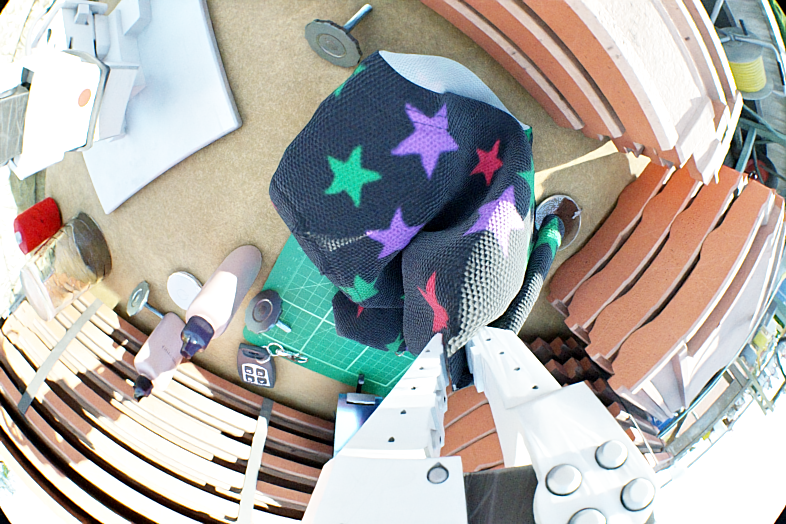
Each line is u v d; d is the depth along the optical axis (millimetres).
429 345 100
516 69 118
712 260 100
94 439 104
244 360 238
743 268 86
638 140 83
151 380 168
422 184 122
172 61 114
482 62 146
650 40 51
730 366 1036
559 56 81
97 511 58
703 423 1045
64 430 96
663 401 179
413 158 115
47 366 100
